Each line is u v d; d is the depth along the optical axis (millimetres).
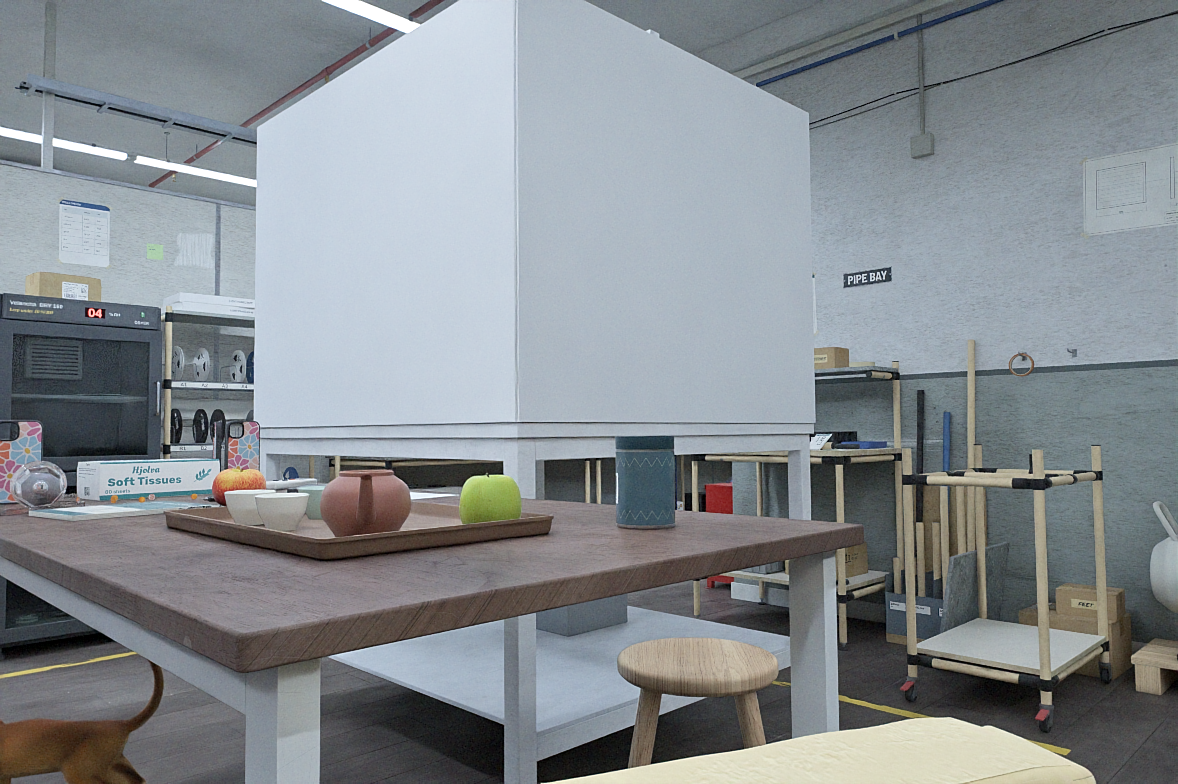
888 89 3788
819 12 3972
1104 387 3142
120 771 1918
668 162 2101
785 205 2482
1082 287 3205
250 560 806
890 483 3726
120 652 3319
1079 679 2859
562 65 1852
